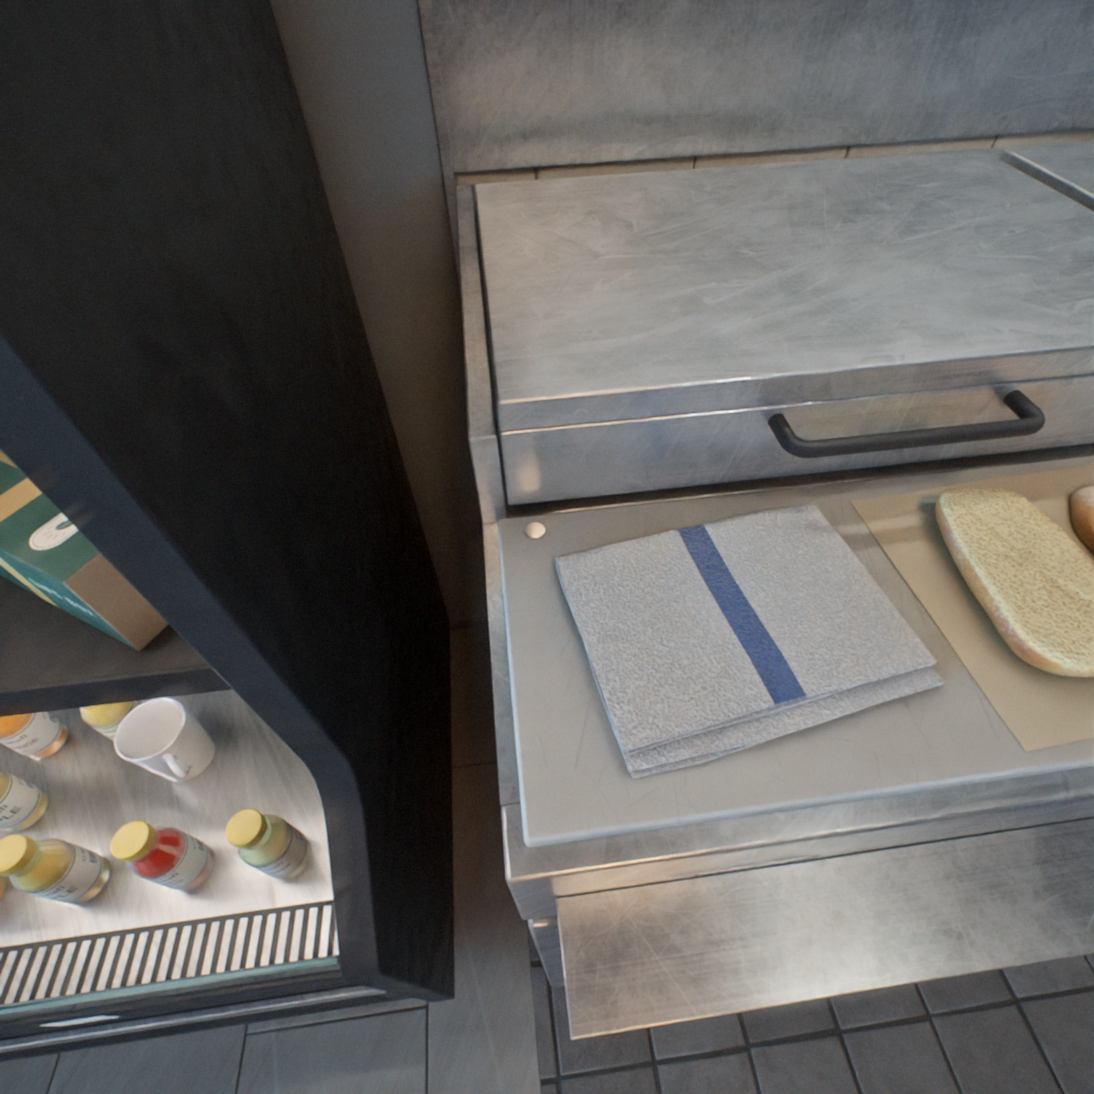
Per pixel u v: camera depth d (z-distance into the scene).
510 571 0.413
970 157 0.639
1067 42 0.684
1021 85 0.712
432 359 0.895
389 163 0.694
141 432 0.288
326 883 0.723
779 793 0.313
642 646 0.357
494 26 0.610
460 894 1.091
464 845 1.145
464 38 0.615
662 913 0.338
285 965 0.633
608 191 0.599
